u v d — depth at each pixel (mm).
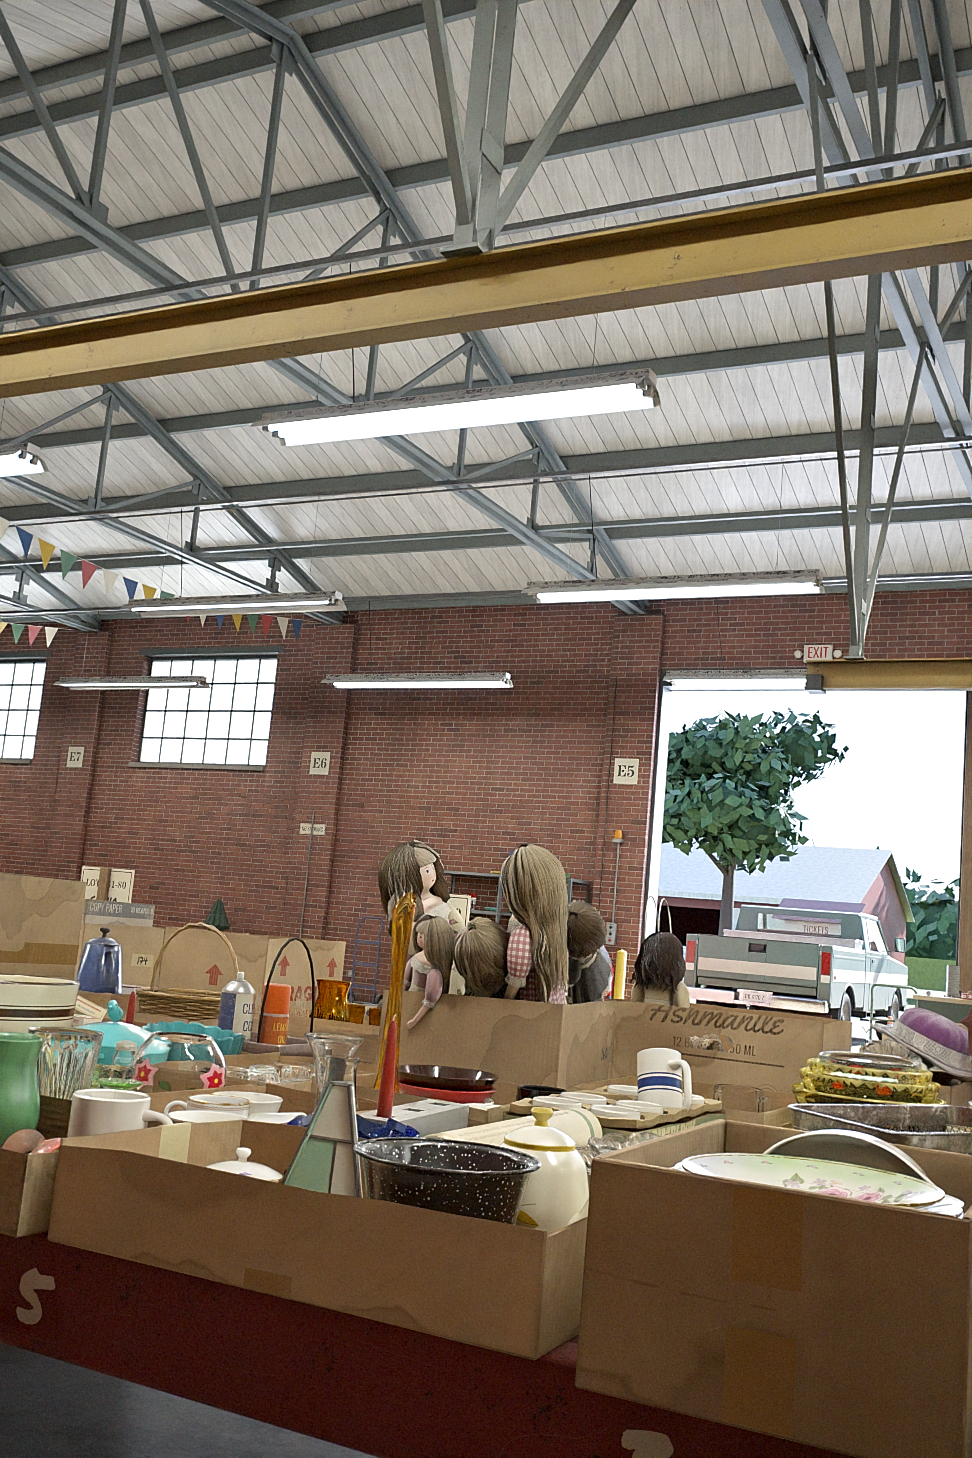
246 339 3433
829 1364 892
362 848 17484
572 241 3001
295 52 9806
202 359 3475
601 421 13403
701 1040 2836
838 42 9057
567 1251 1065
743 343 11939
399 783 17406
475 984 2359
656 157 10262
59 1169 1246
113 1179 1217
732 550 15045
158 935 4139
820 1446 886
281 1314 1144
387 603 17784
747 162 10125
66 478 16748
